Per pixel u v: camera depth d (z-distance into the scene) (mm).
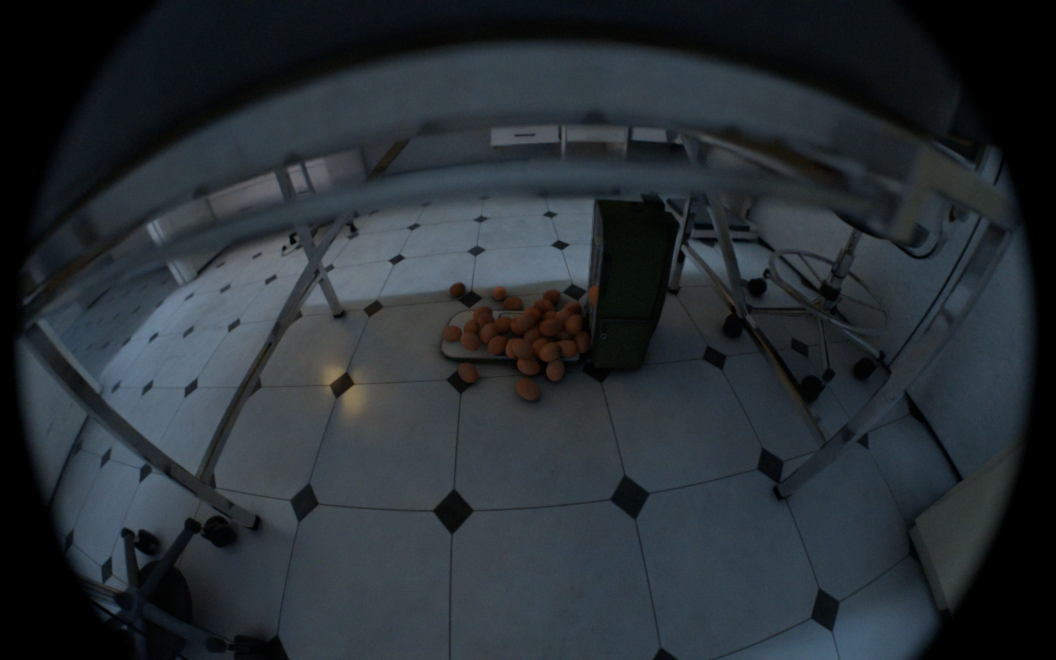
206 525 438
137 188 81
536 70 84
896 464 497
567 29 81
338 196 86
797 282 1084
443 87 85
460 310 1014
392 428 707
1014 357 265
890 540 378
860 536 410
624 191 93
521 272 1158
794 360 788
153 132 68
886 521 411
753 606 380
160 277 1578
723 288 736
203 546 446
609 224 595
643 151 2075
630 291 657
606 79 86
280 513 537
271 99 77
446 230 1469
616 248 597
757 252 1259
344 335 954
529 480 611
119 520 421
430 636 394
